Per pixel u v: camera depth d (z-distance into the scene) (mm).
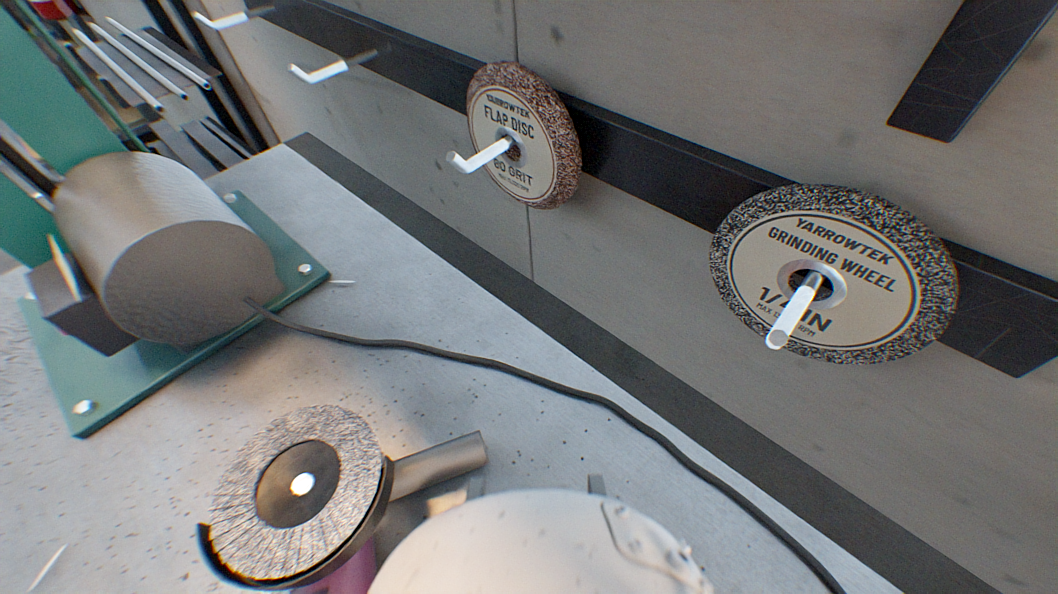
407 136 523
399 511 369
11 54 370
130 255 356
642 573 75
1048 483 246
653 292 383
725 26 217
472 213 529
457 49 365
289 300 516
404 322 496
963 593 320
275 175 690
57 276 396
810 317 245
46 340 484
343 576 295
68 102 409
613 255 390
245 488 303
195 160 982
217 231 398
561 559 75
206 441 415
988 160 181
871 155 208
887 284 205
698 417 412
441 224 601
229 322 451
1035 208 180
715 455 389
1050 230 181
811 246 220
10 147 407
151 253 367
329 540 281
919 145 193
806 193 206
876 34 181
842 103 203
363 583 301
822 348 253
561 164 301
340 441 322
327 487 305
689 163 265
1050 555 273
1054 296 185
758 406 380
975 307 206
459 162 289
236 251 420
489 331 484
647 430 399
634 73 267
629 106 284
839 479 365
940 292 192
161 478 394
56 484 395
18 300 524
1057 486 243
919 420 278
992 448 256
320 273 534
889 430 299
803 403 340
